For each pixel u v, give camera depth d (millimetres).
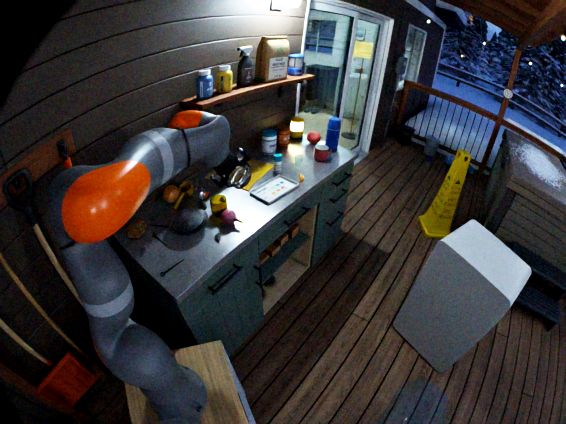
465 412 1514
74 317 1020
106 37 581
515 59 2636
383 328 1985
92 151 846
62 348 951
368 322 2026
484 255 1337
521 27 1935
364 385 1661
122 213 370
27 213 578
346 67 2427
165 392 596
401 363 1792
